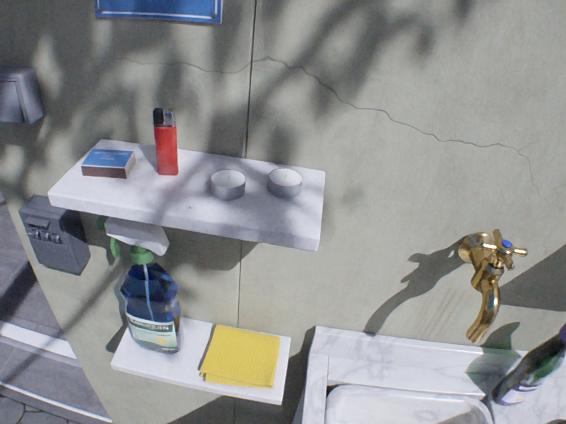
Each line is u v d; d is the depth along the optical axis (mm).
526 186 450
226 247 586
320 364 685
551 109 384
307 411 612
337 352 688
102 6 381
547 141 408
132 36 404
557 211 463
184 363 638
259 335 685
